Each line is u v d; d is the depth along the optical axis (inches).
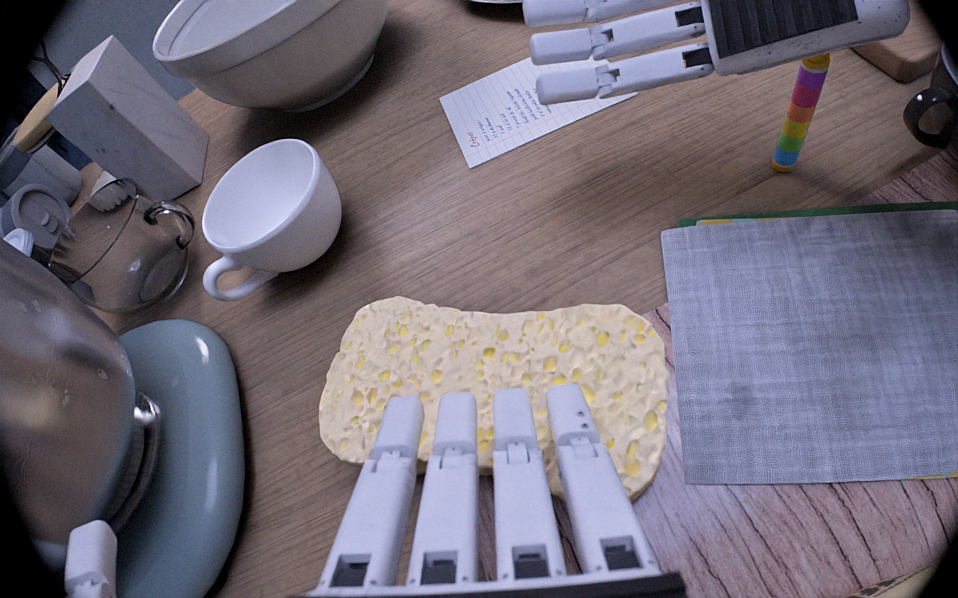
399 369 9.52
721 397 9.06
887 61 11.44
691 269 10.58
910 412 7.82
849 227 9.89
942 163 9.98
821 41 6.51
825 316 9.17
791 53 6.95
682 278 10.56
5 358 6.29
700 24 7.79
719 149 12.11
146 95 16.58
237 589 10.01
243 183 13.87
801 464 8.06
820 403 8.44
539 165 13.61
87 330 8.66
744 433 8.62
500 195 13.48
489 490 9.60
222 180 13.32
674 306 10.31
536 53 8.39
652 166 12.45
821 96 12.01
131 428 9.28
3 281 6.78
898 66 11.17
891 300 8.88
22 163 18.96
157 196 18.18
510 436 5.57
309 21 13.72
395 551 4.22
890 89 11.48
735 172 11.63
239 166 13.53
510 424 5.79
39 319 7.30
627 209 12.02
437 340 9.58
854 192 10.42
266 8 20.10
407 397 6.54
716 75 13.43
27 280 7.49
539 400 8.38
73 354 7.86
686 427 9.05
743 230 10.66
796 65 12.79
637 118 13.44
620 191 12.35
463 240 13.06
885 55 11.40
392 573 4.02
